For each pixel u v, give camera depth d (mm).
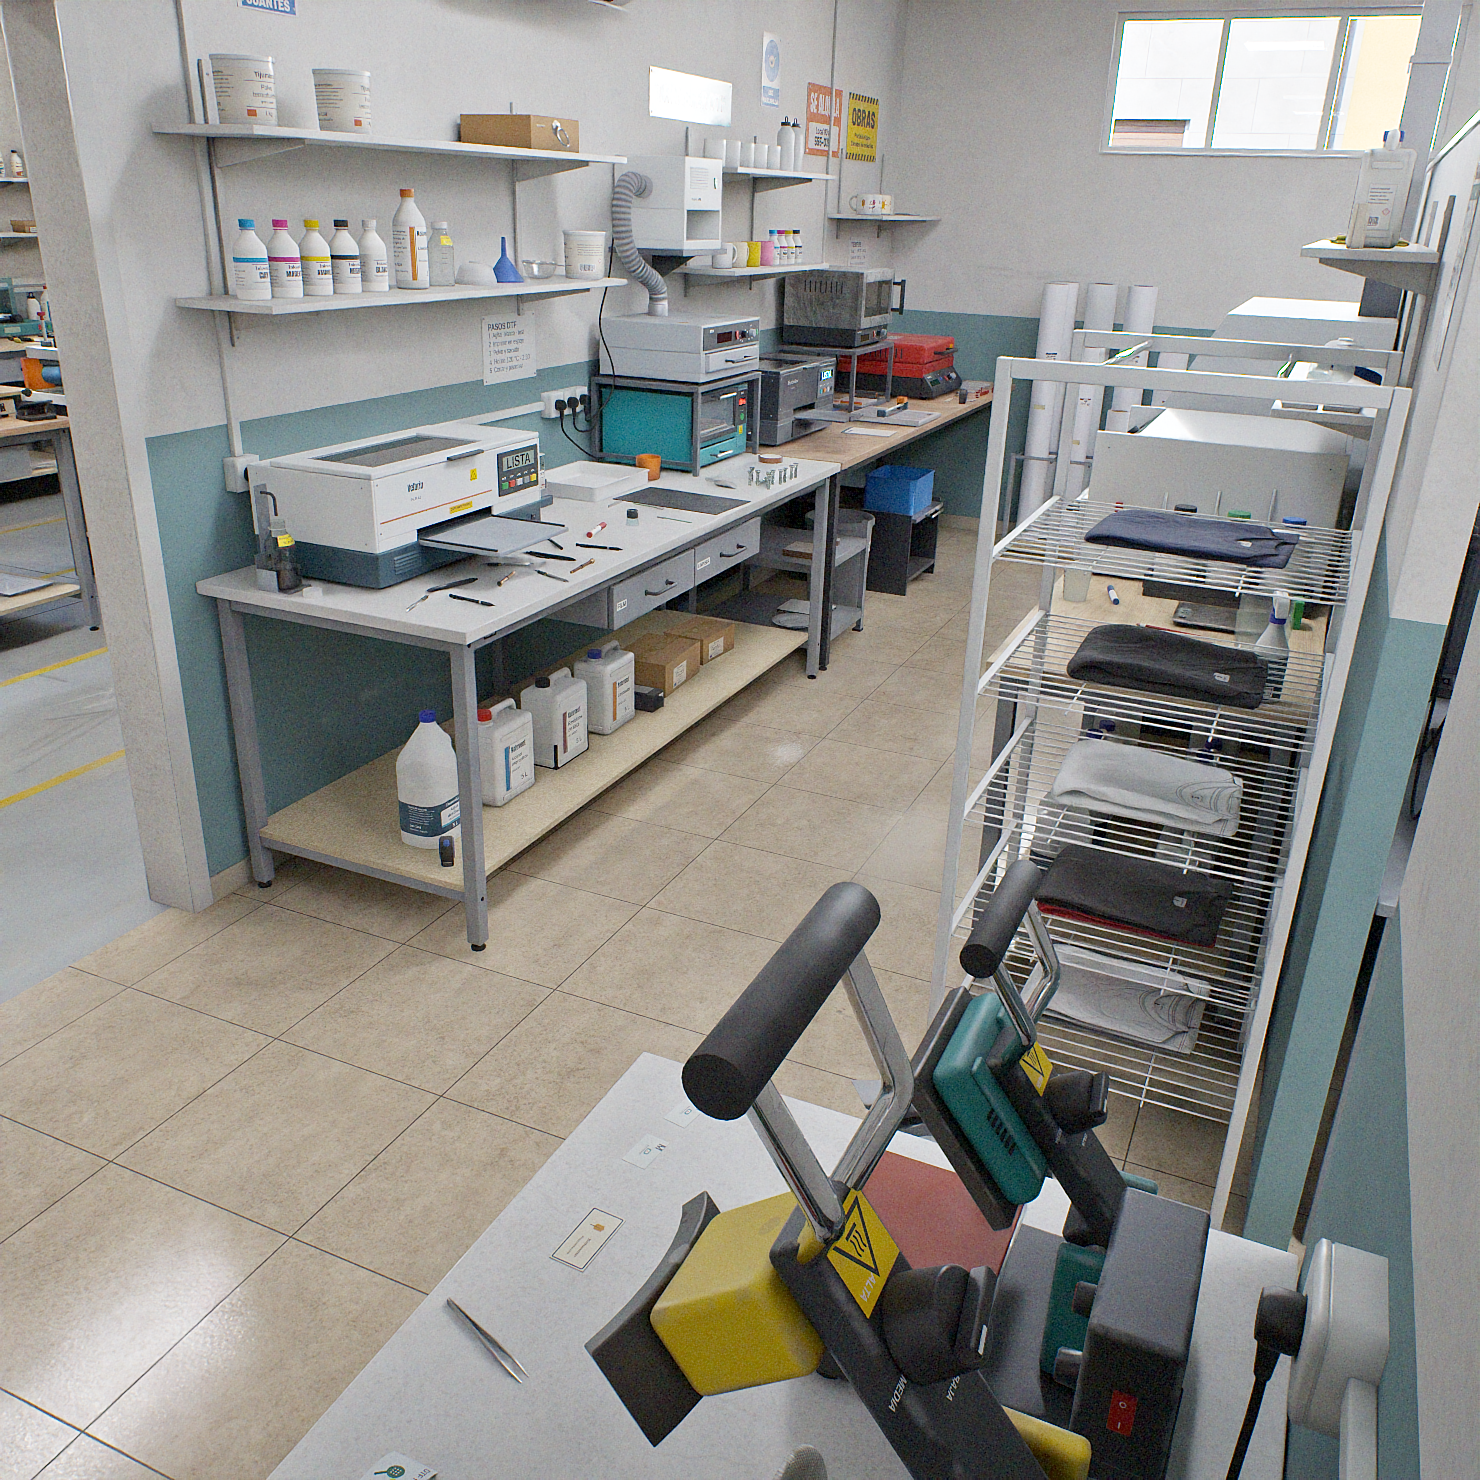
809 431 5442
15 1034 2883
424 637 2979
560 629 4812
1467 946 771
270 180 3156
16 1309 2185
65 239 2770
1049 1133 1054
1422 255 2380
